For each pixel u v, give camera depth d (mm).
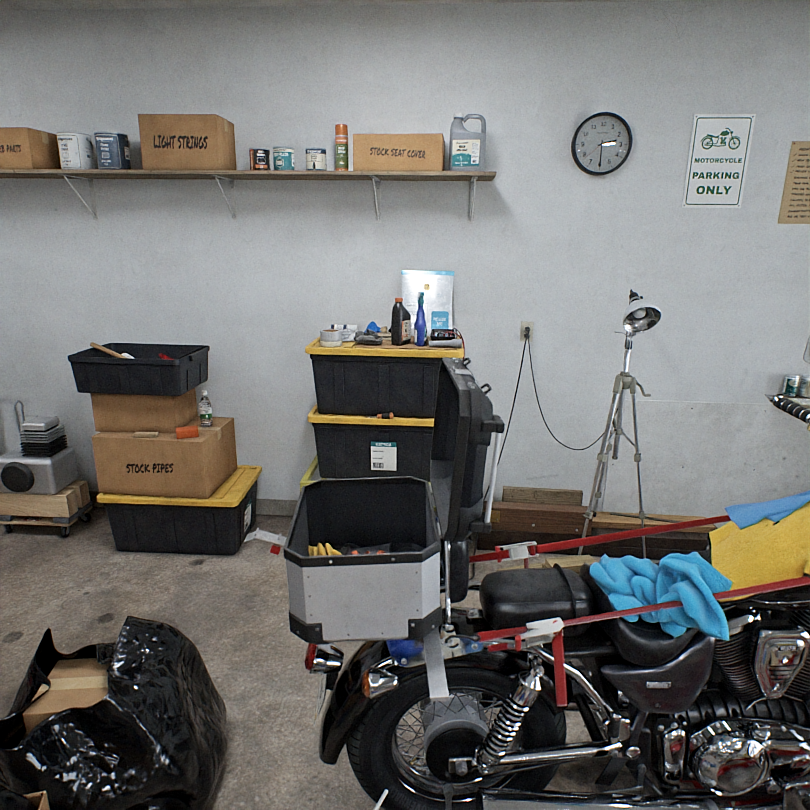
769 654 1530
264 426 3621
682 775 1631
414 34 2980
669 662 1516
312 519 1740
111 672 1772
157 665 1816
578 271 3232
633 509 3573
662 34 2898
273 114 3132
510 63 2983
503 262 3249
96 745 1639
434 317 3263
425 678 1587
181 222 3323
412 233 3244
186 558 3261
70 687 1724
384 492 1756
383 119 3098
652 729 1678
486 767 1552
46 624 2697
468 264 3266
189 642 1992
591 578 1645
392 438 2993
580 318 3300
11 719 1605
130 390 3078
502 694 1635
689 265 3180
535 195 3143
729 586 1481
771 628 1530
